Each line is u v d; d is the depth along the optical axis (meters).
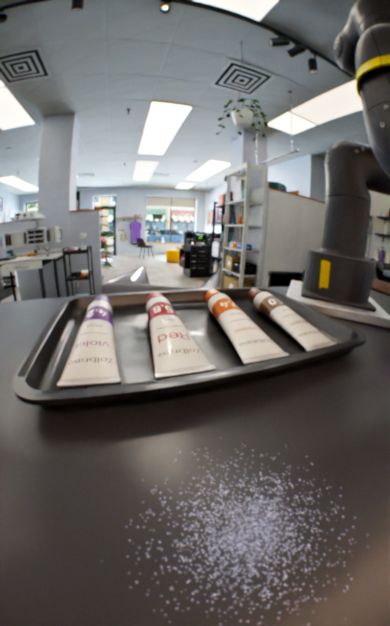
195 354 0.171
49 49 0.876
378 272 1.788
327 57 0.969
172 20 0.806
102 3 0.522
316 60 1.061
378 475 0.073
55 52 0.944
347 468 0.082
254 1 0.541
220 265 4.107
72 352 0.159
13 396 0.121
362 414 0.117
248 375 0.134
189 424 0.119
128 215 8.690
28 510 0.057
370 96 0.091
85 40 0.900
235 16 0.724
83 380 0.136
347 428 0.108
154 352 0.172
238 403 0.137
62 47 0.907
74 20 0.626
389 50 0.053
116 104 2.189
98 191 7.947
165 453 0.099
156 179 7.067
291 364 0.144
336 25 0.558
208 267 5.077
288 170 4.286
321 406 0.129
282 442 0.105
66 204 2.732
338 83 1.293
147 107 2.359
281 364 0.142
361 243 0.286
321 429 0.110
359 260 0.275
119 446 0.101
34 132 2.483
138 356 0.179
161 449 0.101
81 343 0.166
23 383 0.107
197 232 5.156
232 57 1.279
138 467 0.090
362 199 0.260
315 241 4.064
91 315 0.199
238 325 0.209
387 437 0.094
